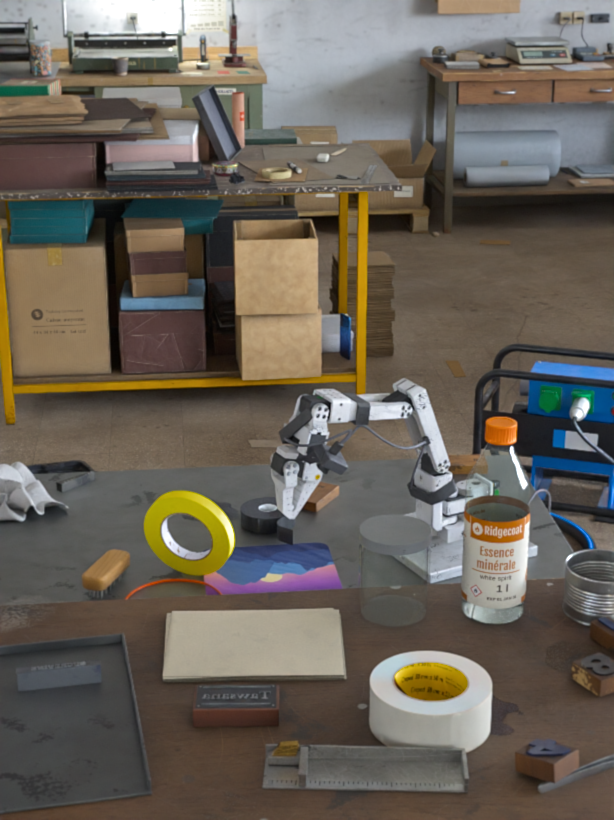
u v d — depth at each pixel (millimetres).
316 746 1457
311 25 8016
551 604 1772
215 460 4824
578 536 4208
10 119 4693
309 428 1940
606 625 1674
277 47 8039
